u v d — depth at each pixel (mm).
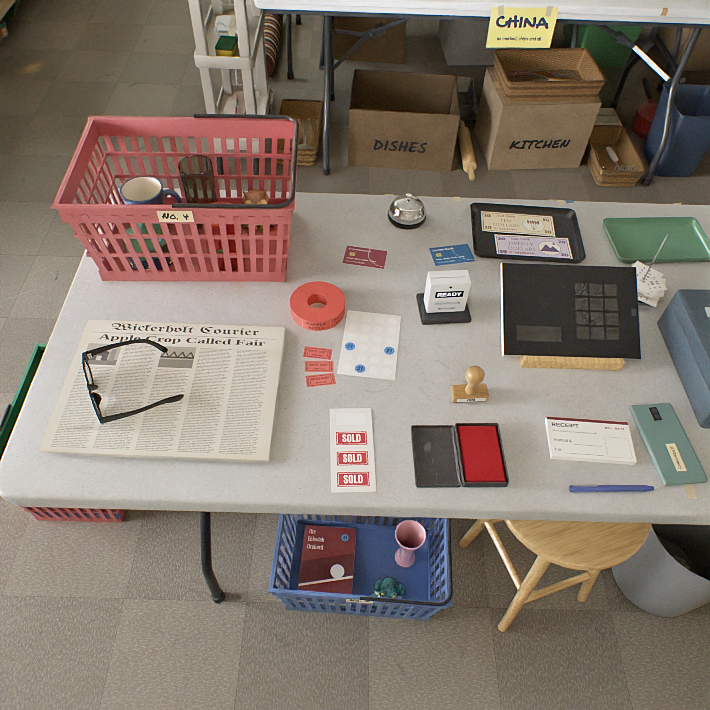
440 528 1735
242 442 1023
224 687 1480
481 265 1309
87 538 1692
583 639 1566
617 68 3321
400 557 1655
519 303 1157
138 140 2814
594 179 2706
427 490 993
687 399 1113
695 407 1088
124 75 3151
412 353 1161
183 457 1007
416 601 1409
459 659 1531
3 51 3266
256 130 1274
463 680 1503
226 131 1275
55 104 2975
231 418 1051
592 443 1041
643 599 1569
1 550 1666
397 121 2562
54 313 2177
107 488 981
